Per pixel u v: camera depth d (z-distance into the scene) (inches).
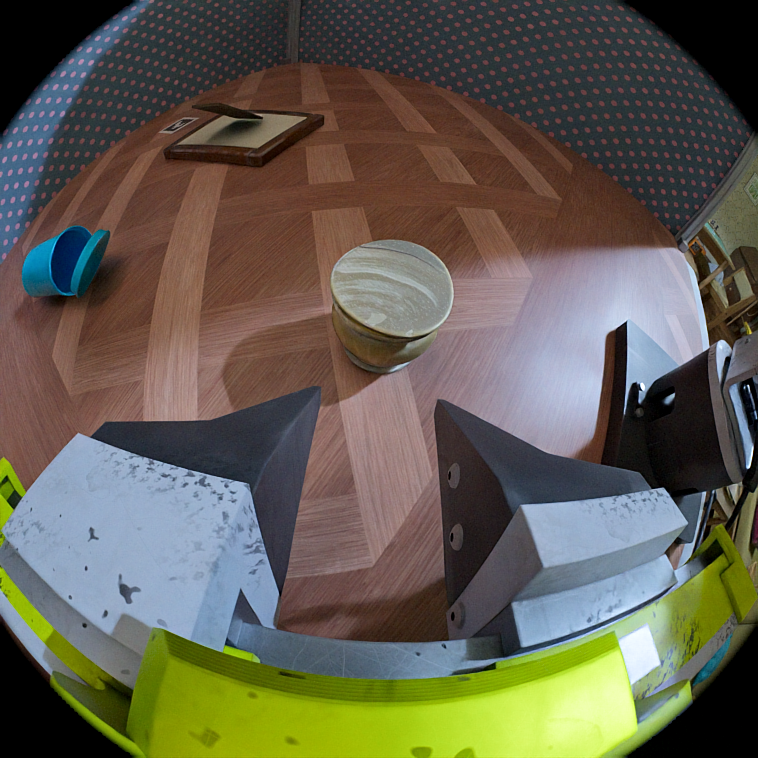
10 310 5.44
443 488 3.11
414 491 5.57
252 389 5.89
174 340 6.04
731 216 56.39
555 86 10.25
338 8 9.88
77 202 7.76
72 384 5.23
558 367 6.93
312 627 4.38
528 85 11.30
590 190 11.30
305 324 6.52
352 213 7.93
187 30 6.33
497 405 6.37
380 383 6.25
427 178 9.04
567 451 6.18
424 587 4.91
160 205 7.61
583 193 10.91
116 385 5.46
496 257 7.96
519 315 7.31
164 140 9.58
